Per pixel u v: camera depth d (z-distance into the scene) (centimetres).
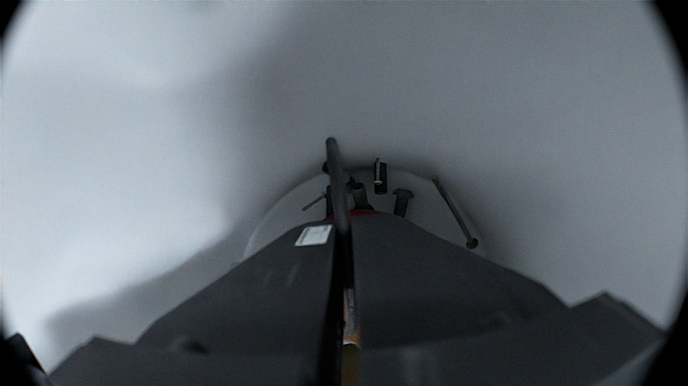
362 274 5.5
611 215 9.8
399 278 5.1
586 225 11.9
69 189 5.9
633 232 8.5
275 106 11.3
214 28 5.9
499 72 9.1
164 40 5.3
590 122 8.2
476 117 13.0
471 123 13.8
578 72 6.8
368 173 27.4
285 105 11.6
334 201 9.2
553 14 5.4
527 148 12.8
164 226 12.1
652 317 6.8
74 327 6.8
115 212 8.4
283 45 7.8
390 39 8.5
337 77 10.6
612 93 6.3
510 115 11.4
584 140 9.2
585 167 10.1
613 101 6.5
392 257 6.1
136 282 11.0
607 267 10.6
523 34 6.8
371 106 13.8
